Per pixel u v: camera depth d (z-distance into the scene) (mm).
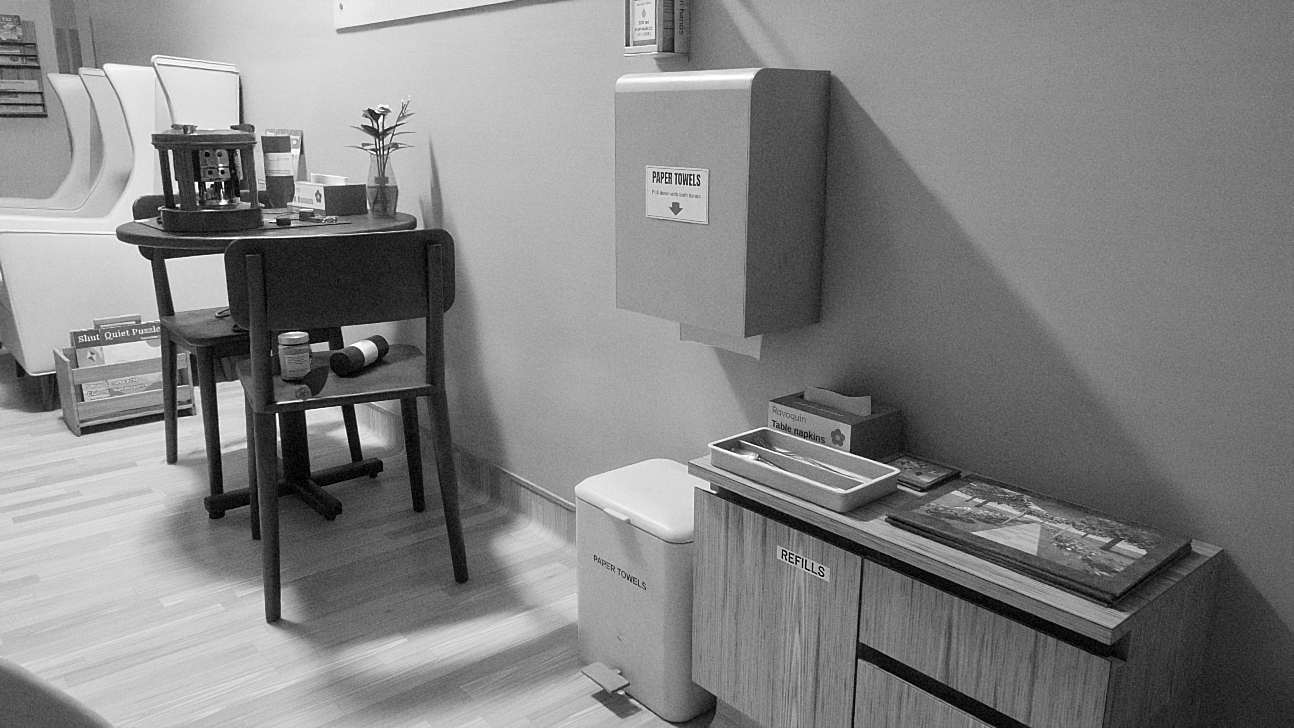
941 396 1437
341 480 2644
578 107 2002
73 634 1908
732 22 1638
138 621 1956
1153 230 1170
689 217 1532
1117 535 1158
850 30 1458
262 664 1803
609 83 1913
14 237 3132
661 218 1584
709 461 1455
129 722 1632
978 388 1388
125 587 2097
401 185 2669
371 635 1903
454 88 2370
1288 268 1068
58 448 2970
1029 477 1348
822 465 1408
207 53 3744
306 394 1880
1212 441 1157
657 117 1553
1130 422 1228
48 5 5820
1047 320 1291
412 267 1895
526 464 2392
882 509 1279
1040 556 1103
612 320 2028
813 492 1291
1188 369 1165
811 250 1545
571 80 2005
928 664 1185
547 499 2336
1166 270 1166
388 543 2312
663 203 1574
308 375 1953
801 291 1548
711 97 1454
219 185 2198
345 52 2806
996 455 1383
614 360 2045
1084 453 1281
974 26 1305
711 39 1681
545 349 2243
